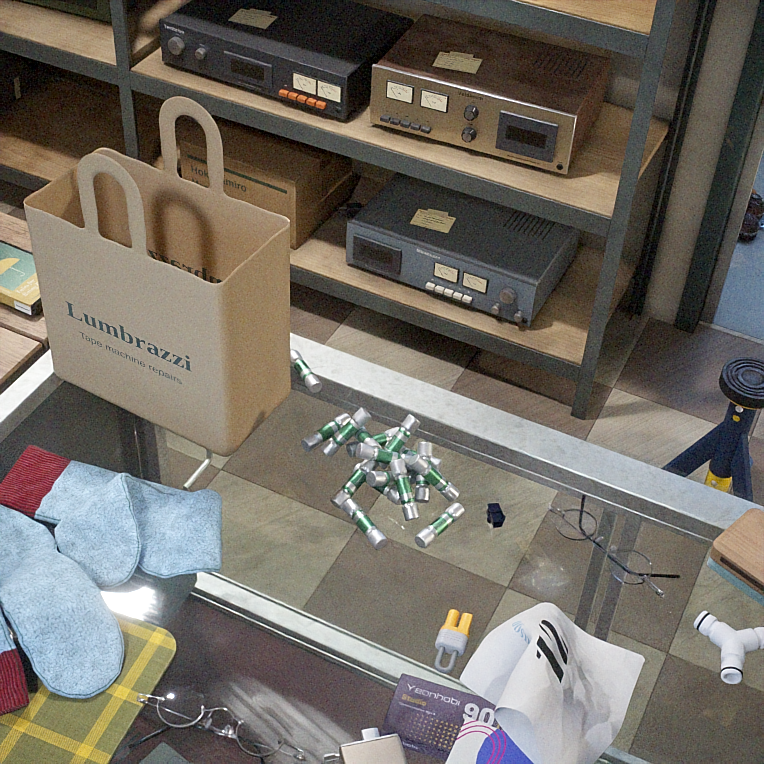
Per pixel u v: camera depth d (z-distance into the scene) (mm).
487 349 2534
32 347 1207
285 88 2406
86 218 1010
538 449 1147
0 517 1033
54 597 937
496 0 2044
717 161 2479
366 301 2608
